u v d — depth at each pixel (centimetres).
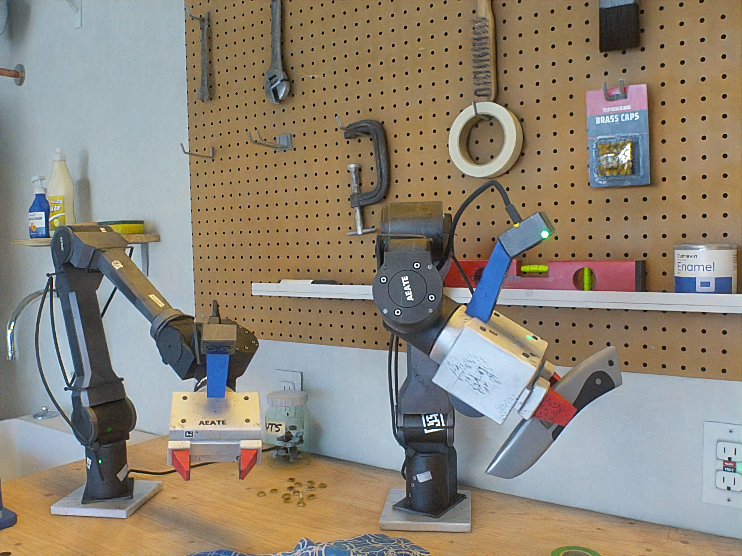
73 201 169.8
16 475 179.7
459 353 57.1
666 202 91.0
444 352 60.5
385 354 122.9
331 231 125.0
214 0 139.2
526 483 108.4
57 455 168.5
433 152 111.5
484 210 106.8
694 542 89.6
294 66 127.7
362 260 121.3
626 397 98.3
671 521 95.5
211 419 83.6
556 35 98.2
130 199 164.1
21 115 192.4
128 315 167.6
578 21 96.2
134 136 161.7
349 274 123.2
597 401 100.9
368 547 88.0
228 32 137.3
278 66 127.2
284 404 123.6
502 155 100.5
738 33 84.3
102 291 173.6
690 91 88.2
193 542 94.3
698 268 81.3
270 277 134.8
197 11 142.4
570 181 98.5
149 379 164.3
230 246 140.9
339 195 123.4
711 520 92.4
